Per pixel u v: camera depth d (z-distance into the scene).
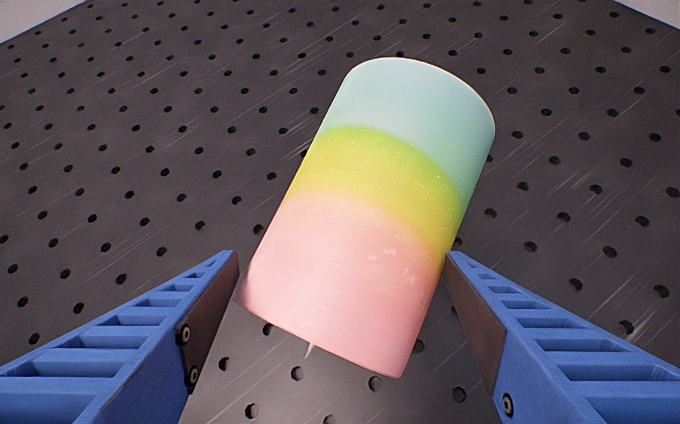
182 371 0.084
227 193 0.447
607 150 0.411
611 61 0.471
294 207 0.122
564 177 0.402
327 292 0.106
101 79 0.580
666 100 0.433
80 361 0.068
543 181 0.403
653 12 0.493
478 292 0.097
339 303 0.105
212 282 0.102
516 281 0.356
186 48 0.590
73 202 0.470
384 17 0.566
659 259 0.350
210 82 0.545
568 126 0.432
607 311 0.334
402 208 0.114
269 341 0.358
